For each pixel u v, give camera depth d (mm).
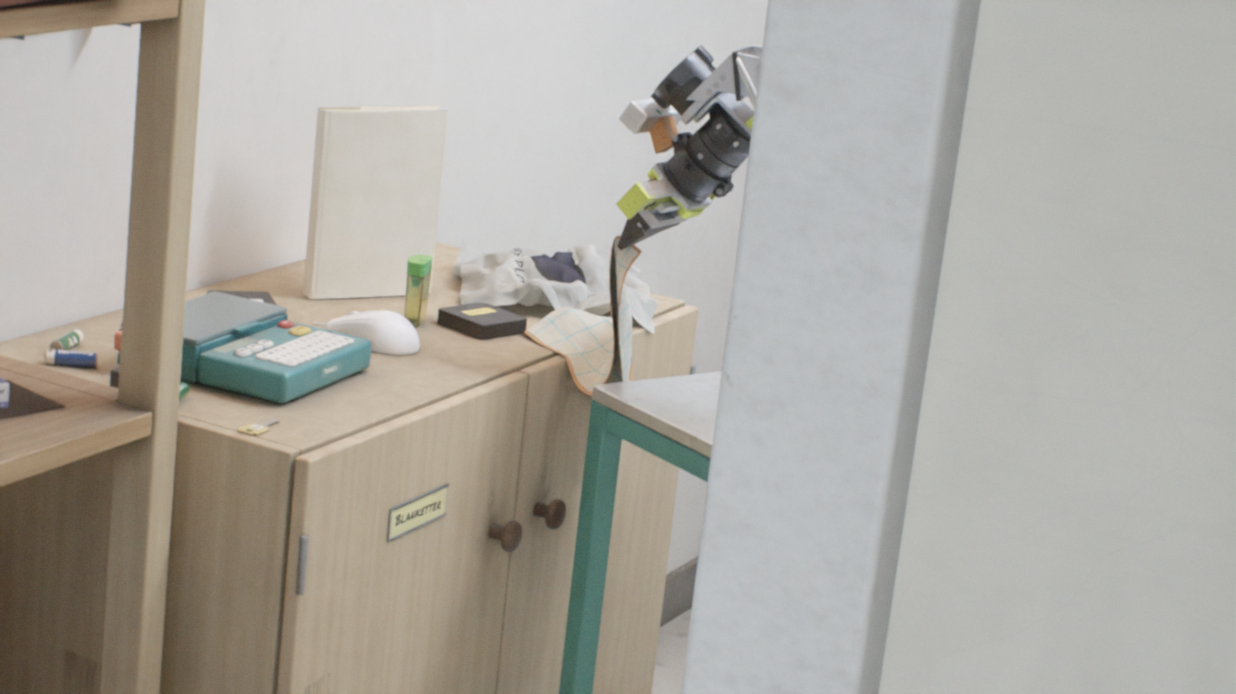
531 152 3415
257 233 2881
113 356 2506
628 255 2649
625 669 3003
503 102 3317
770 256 448
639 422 2578
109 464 2382
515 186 3396
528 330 2741
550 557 2756
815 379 449
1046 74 431
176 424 2254
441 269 2988
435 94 3160
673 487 3011
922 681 463
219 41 2737
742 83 2528
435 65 3145
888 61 431
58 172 2546
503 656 2708
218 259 2824
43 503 2430
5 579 2471
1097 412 438
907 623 462
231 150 2801
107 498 2391
